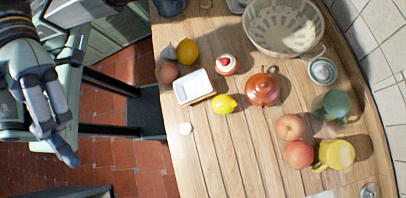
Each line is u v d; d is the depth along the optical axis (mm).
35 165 2109
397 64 268
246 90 491
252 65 541
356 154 408
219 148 521
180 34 637
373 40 319
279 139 480
